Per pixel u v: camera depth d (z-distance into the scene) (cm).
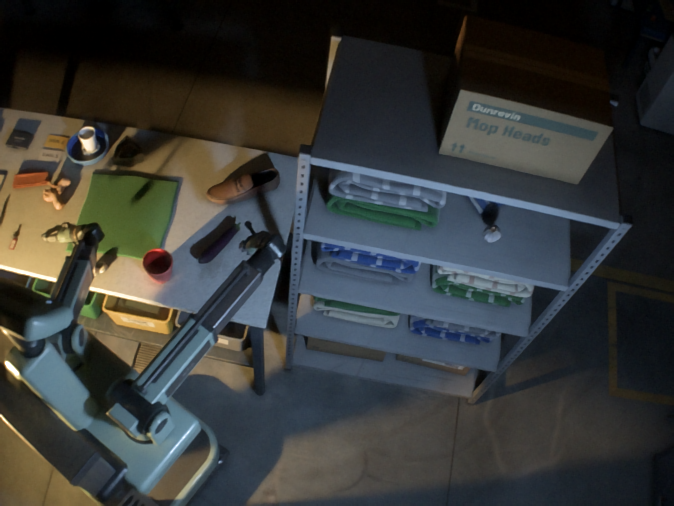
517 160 170.6
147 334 276.8
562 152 164.4
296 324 269.7
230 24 423.3
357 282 239.0
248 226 204.2
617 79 438.4
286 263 326.6
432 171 171.2
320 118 176.5
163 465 177.3
